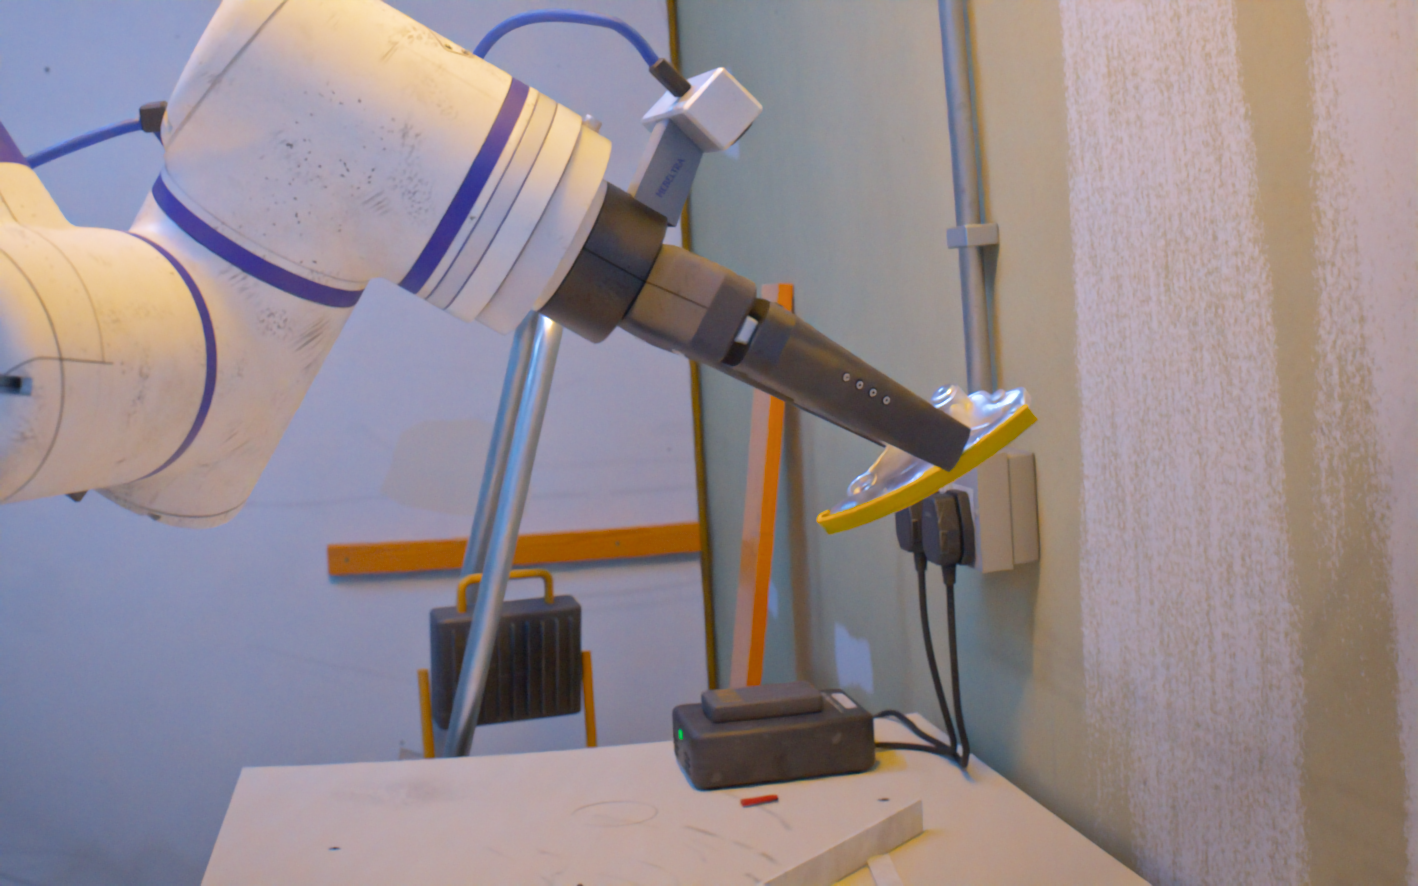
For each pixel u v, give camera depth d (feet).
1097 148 3.565
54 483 1.836
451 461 8.358
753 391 7.304
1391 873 2.314
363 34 2.238
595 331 2.321
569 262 2.279
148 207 2.271
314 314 2.246
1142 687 3.307
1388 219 2.428
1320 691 2.584
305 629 8.124
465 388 8.432
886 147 5.179
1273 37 2.784
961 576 4.509
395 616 8.188
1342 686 2.514
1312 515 2.643
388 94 2.207
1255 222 2.861
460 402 8.417
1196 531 3.082
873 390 2.256
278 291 2.203
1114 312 3.485
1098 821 3.508
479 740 8.120
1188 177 3.128
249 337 2.180
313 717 8.047
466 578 5.326
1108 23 3.488
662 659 8.297
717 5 7.839
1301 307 2.697
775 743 4.153
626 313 2.297
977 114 4.336
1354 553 2.503
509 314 2.267
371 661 8.133
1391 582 2.388
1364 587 2.467
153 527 8.127
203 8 8.615
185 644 8.039
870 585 5.451
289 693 8.056
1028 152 3.978
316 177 2.192
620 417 8.494
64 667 7.943
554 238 2.226
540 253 2.224
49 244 1.885
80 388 1.795
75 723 7.897
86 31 8.524
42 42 8.487
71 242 1.938
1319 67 2.632
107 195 8.392
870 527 5.446
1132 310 3.393
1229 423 2.956
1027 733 3.977
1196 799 3.027
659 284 2.251
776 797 3.987
